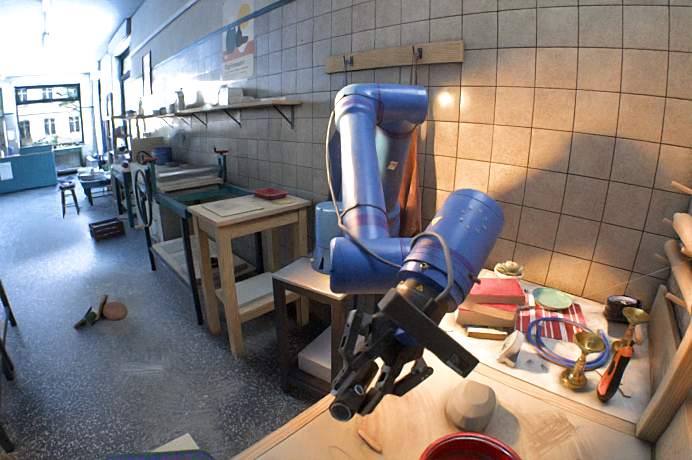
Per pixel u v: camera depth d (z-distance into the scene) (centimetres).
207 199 319.4
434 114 136.4
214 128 281.8
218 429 131.2
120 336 189.5
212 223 158.3
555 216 108.6
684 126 71.9
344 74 166.8
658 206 82.0
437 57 127.2
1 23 341.7
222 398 150.5
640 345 72.7
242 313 179.1
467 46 118.9
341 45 163.9
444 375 72.2
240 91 229.6
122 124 644.4
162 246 277.4
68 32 463.3
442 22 123.4
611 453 44.0
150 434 122.4
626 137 86.0
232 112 254.4
